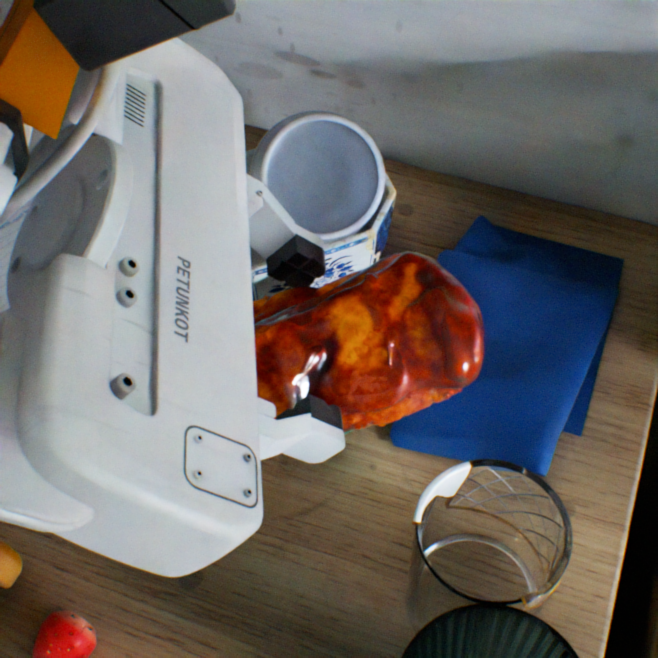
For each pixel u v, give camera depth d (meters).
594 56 0.648
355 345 0.374
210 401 0.310
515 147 0.733
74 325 0.287
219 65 0.761
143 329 0.309
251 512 0.299
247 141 0.788
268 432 0.333
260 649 0.579
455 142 0.748
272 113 0.785
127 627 0.586
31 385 0.276
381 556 0.609
